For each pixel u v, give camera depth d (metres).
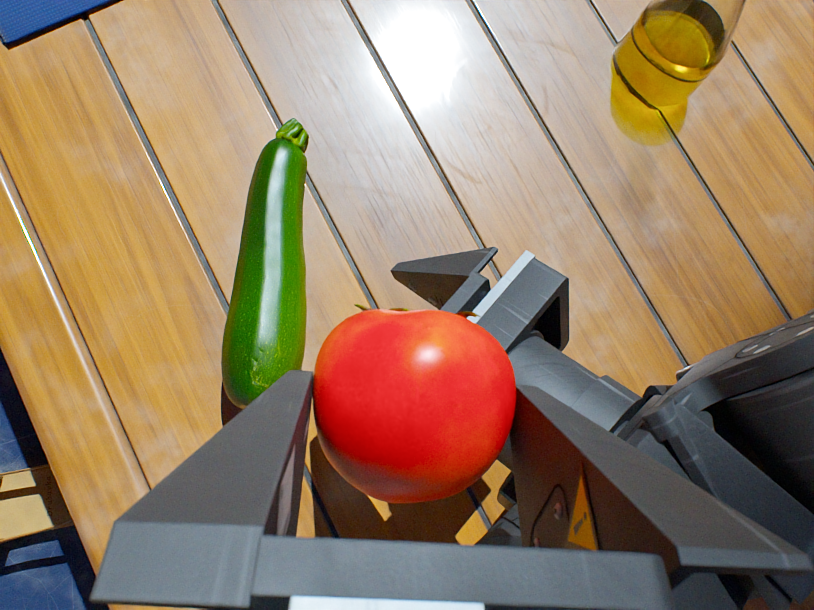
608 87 0.526
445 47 0.518
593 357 0.474
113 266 0.452
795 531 0.197
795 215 0.517
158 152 0.474
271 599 0.078
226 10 0.505
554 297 0.290
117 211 0.461
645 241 0.499
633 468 0.122
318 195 0.481
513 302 0.288
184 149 0.477
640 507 0.103
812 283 0.505
